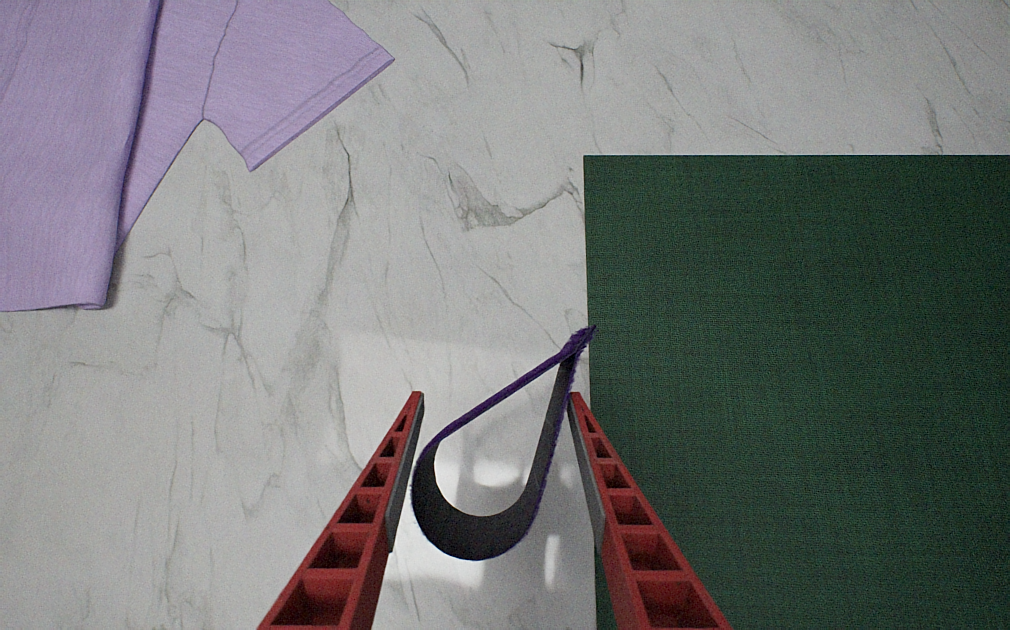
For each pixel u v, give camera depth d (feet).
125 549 0.953
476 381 1.019
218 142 1.221
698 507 0.925
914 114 1.160
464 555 0.553
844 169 1.118
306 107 1.223
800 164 1.127
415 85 1.246
